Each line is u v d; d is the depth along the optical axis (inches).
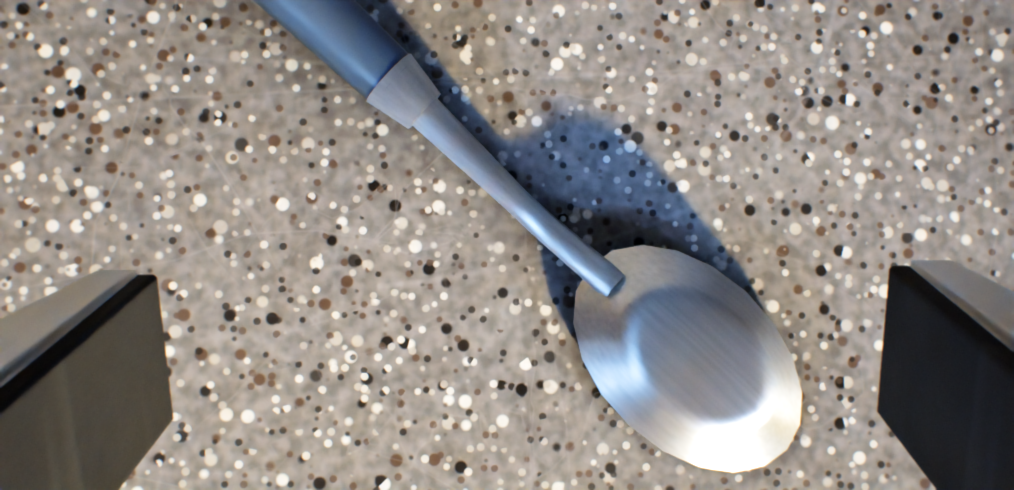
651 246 6.21
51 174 6.07
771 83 6.48
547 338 6.24
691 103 6.43
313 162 6.20
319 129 6.22
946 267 3.69
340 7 5.85
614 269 6.02
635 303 5.92
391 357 6.15
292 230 6.16
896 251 6.47
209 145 6.15
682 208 6.37
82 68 6.12
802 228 6.43
